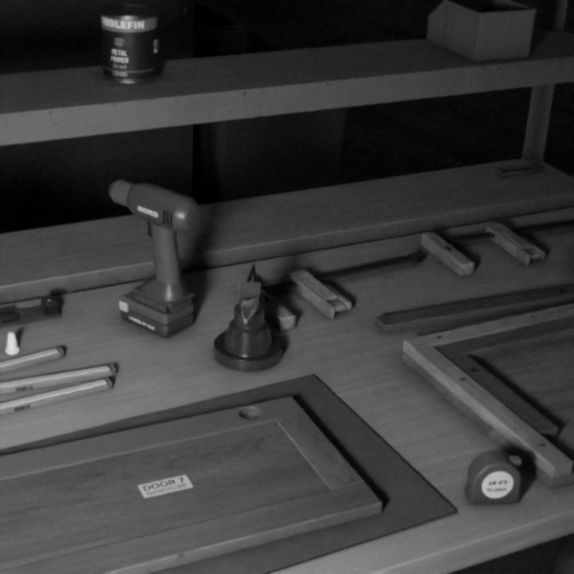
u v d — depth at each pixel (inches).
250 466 63.48
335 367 75.23
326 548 58.41
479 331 77.28
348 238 94.11
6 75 84.36
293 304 83.05
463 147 222.74
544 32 104.33
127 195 75.87
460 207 99.24
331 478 62.56
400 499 62.40
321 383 72.94
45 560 55.46
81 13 134.32
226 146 153.09
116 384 72.06
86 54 136.72
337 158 161.29
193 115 82.84
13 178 139.15
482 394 69.98
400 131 229.72
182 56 142.40
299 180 160.37
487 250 93.27
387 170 209.28
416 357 74.66
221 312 81.41
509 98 253.89
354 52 94.88
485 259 91.67
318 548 58.38
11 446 65.50
